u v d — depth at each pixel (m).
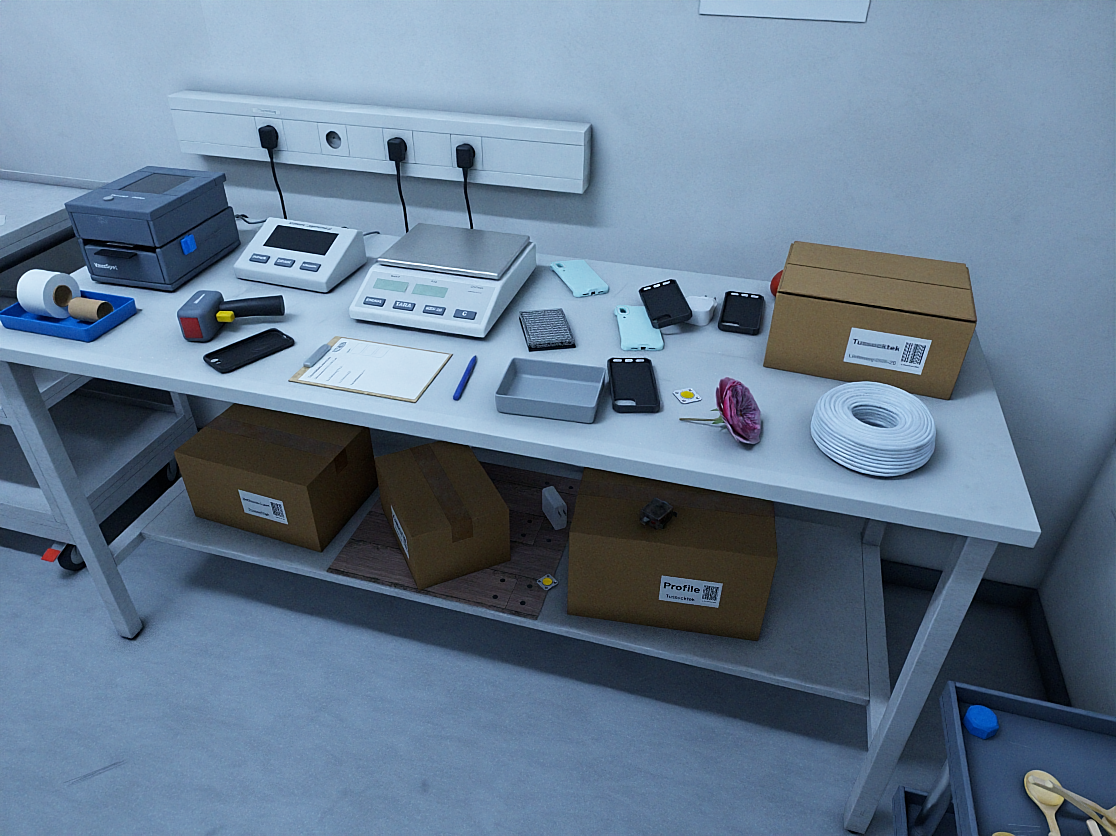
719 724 1.746
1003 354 1.684
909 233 1.600
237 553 1.820
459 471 1.812
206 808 1.582
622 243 1.783
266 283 1.617
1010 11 1.352
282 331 1.450
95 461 2.177
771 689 1.821
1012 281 1.596
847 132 1.528
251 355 1.374
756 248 1.704
